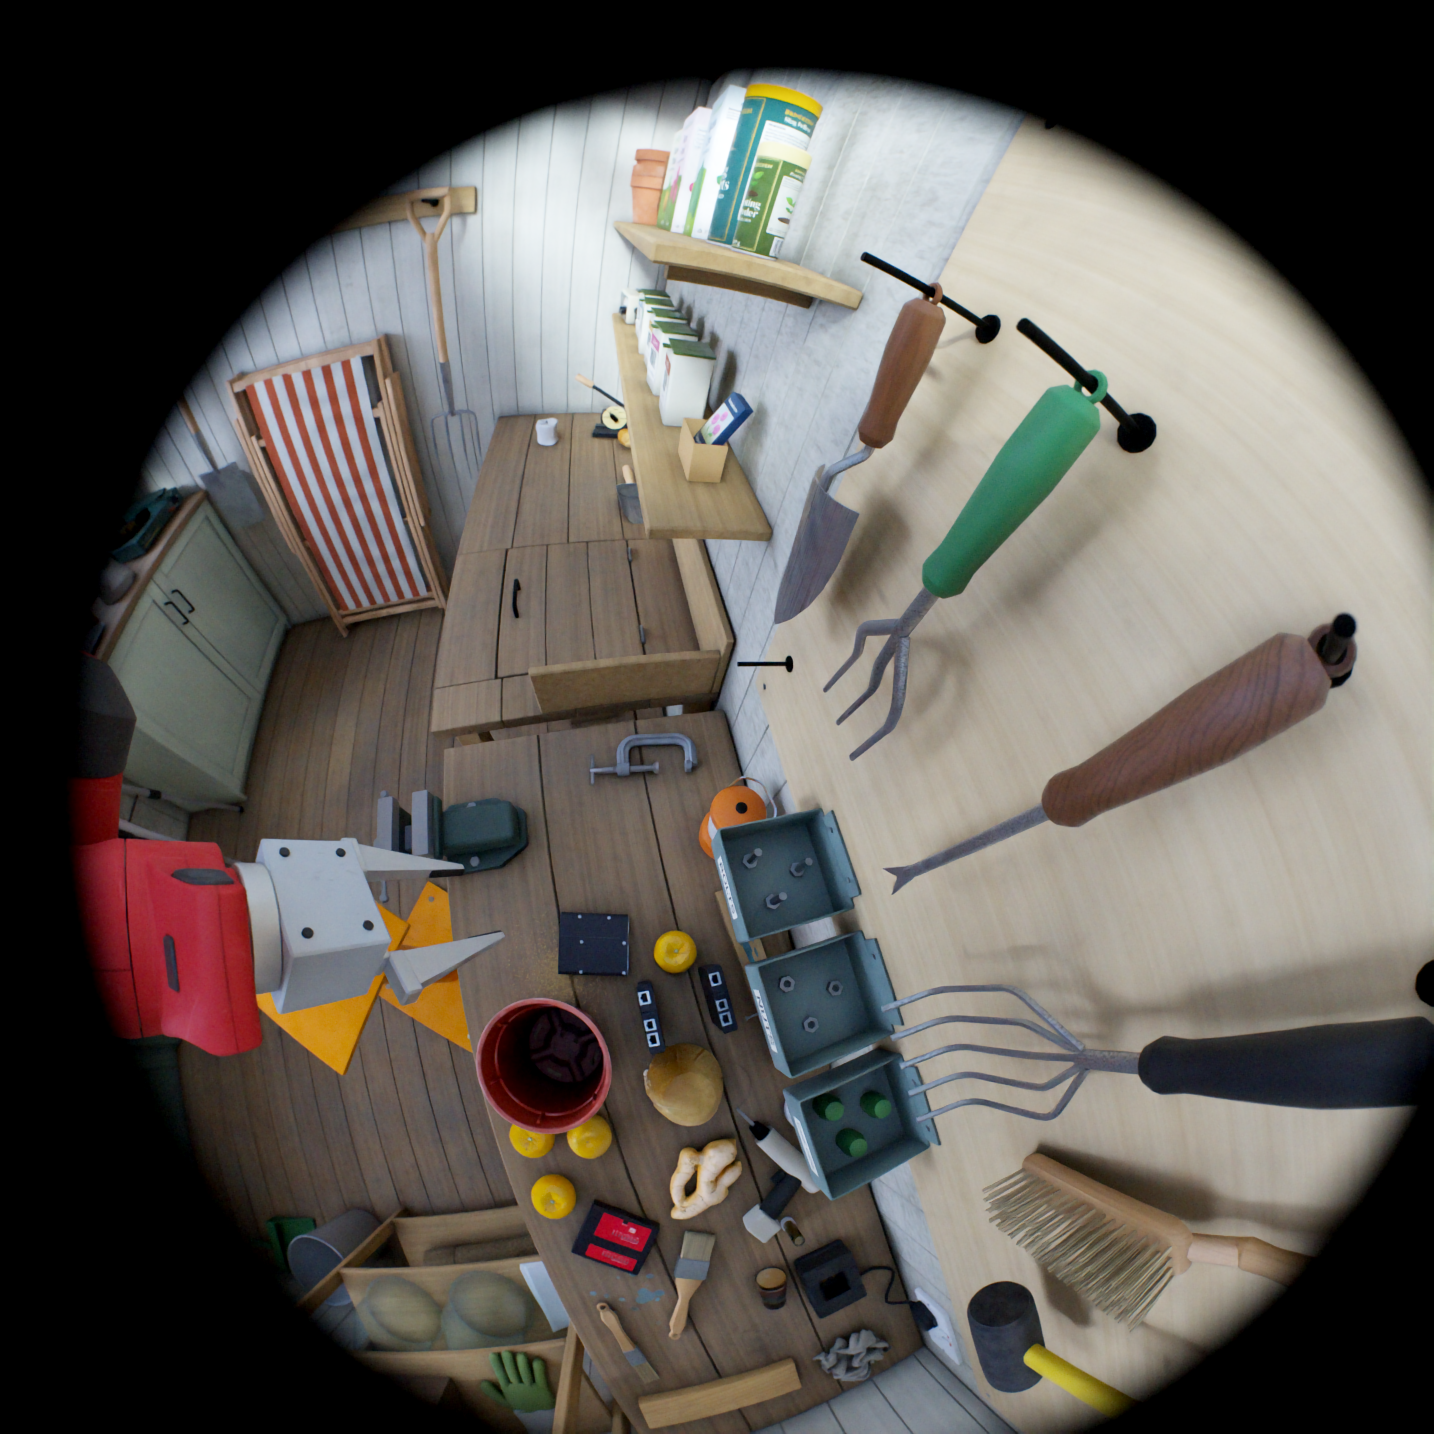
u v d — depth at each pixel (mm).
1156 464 128
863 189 197
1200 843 149
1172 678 152
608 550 943
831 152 196
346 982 158
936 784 323
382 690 1428
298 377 560
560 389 1108
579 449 1104
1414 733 60
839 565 388
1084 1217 154
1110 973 197
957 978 325
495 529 876
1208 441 103
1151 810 171
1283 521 88
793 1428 287
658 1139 516
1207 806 144
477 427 1048
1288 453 76
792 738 556
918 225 178
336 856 175
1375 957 72
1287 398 66
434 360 810
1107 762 141
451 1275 506
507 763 677
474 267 606
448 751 649
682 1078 490
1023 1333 151
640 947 632
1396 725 66
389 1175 788
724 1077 585
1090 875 208
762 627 617
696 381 529
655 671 736
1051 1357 128
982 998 299
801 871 513
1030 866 249
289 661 1298
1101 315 114
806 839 544
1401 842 66
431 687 1511
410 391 858
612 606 876
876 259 130
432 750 1420
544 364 999
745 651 700
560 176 455
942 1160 358
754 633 650
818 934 608
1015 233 122
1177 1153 142
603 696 751
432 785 1373
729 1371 347
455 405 987
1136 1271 104
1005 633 238
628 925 621
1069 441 123
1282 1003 107
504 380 991
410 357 758
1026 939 256
